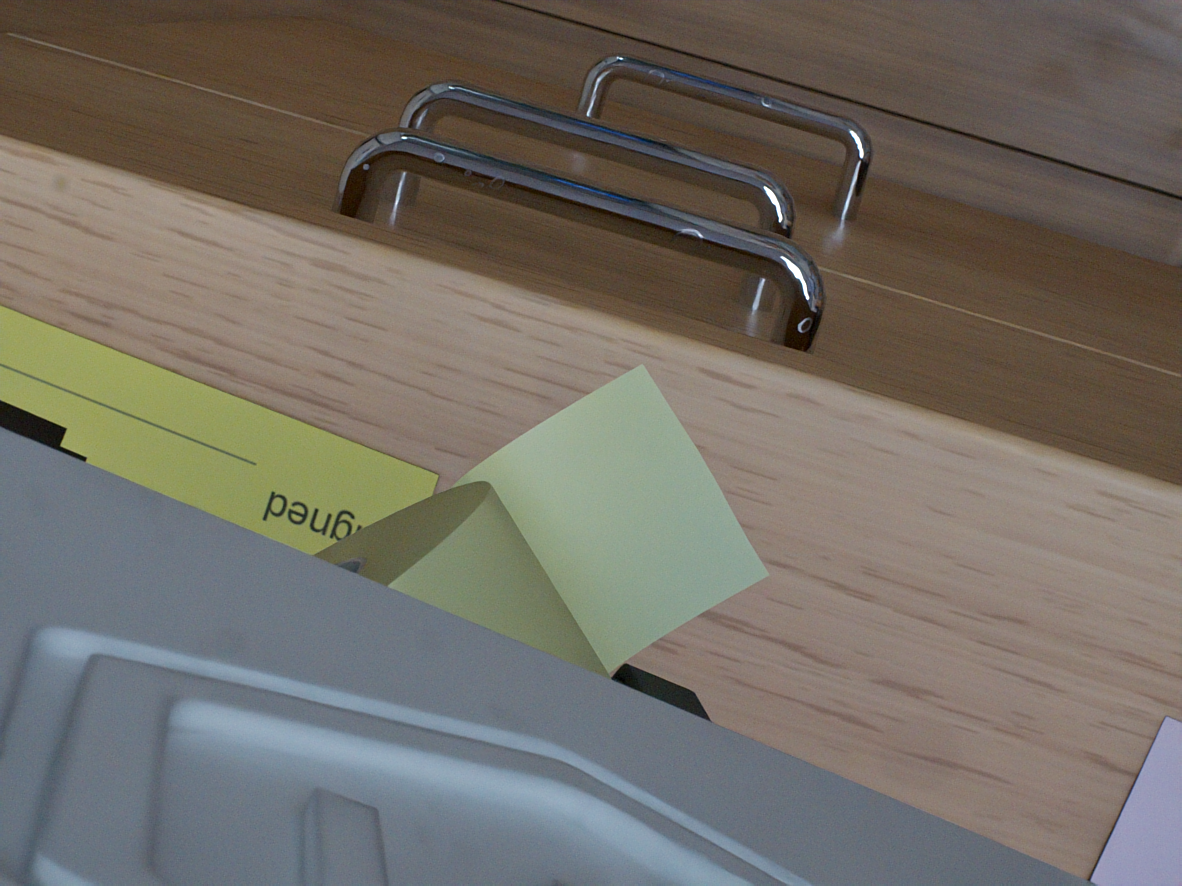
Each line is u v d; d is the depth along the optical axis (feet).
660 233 1.818
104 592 0.297
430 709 0.308
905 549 1.489
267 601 0.326
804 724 1.515
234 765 0.265
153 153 2.196
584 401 0.673
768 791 0.347
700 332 1.523
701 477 0.674
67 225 1.543
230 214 1.526
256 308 1.532
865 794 0.376
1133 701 1.480
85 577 0.300
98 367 1.551
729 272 2.414
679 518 0.677
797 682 1.511
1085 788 1.492
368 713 0.301
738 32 3.877
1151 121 3.795
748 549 0.676
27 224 1.548
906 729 1.505
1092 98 3.804
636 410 0.672
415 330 1.517
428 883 0.256
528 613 0.578
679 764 0.339
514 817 0.293
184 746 0.264
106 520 0.332
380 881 0.237
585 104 3.117
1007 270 3.035
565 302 1.506
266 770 0.268
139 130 2.300
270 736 0.276
